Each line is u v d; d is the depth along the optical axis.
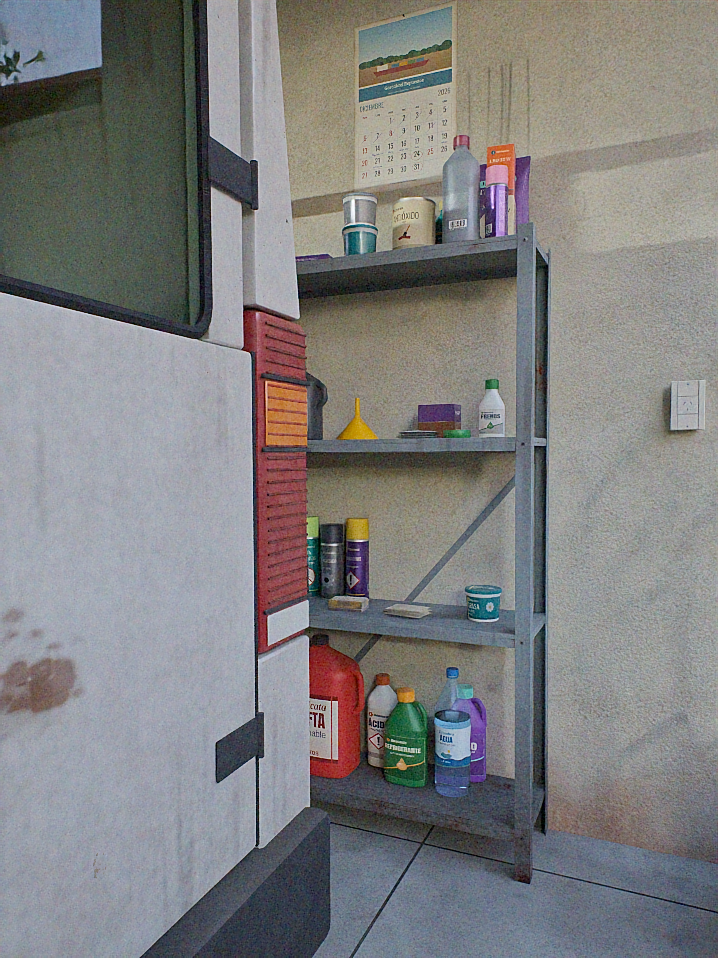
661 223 1.720
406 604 1.877
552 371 1.835
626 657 1.794
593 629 1.823
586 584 1.825
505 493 1.893
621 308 1.763
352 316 2.051
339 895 1.610
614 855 1.768
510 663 1.912
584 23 1.771
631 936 1.477
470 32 1.883
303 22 2.072
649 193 1.728
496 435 1.744
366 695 2.085
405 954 1.423
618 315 1.767
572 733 1.855
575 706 1.849
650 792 1.786
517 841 1.656
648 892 1.622
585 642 1.832
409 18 1.945
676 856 1.766
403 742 1.863
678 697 1.751
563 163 1.803
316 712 1.918
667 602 1.751
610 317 1.774
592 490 1.809
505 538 1.902
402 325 1.992
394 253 1.715
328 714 1.906
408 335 1.986
